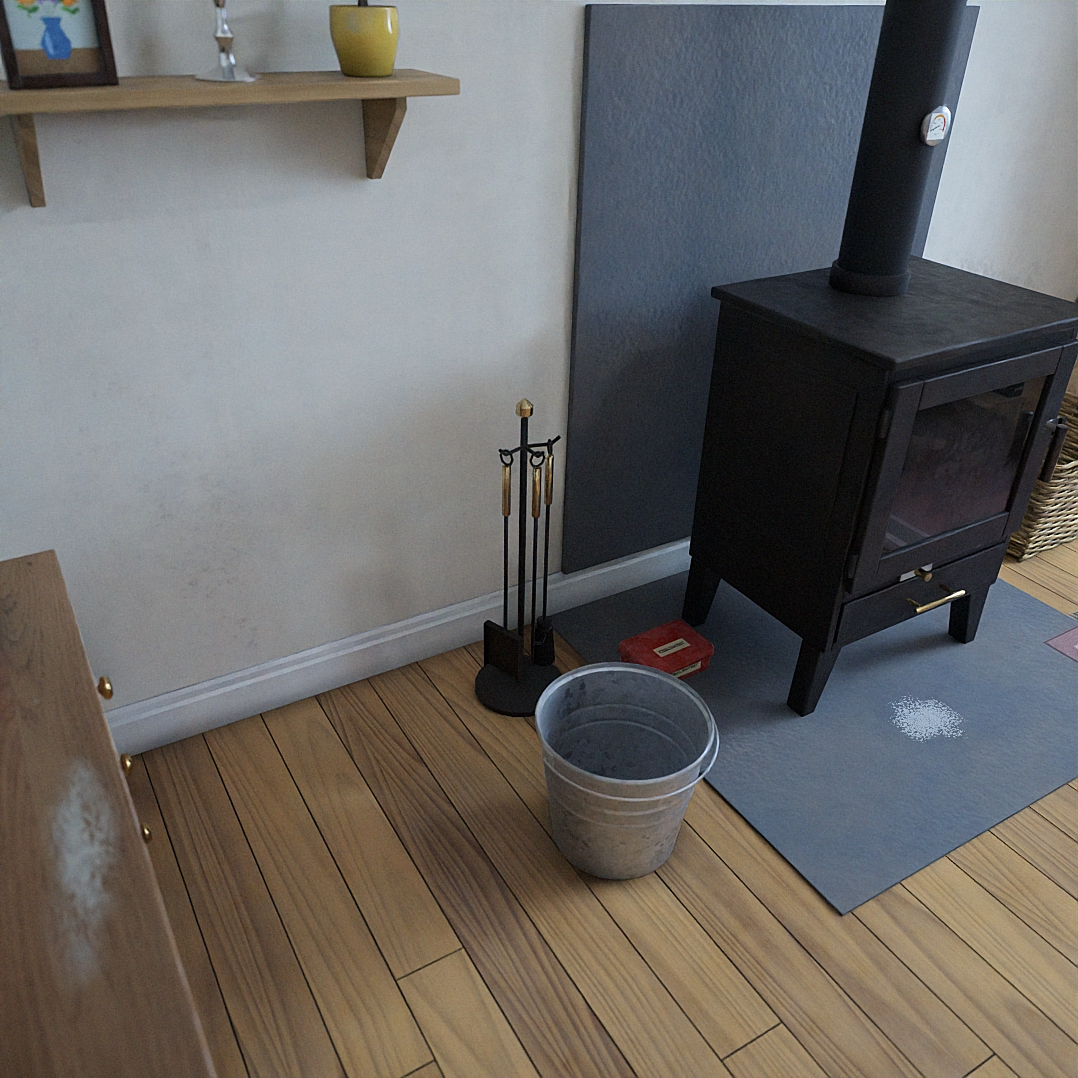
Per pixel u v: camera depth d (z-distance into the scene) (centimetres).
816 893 157.1
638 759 172.9
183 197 142.1
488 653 194.6
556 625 218.7
